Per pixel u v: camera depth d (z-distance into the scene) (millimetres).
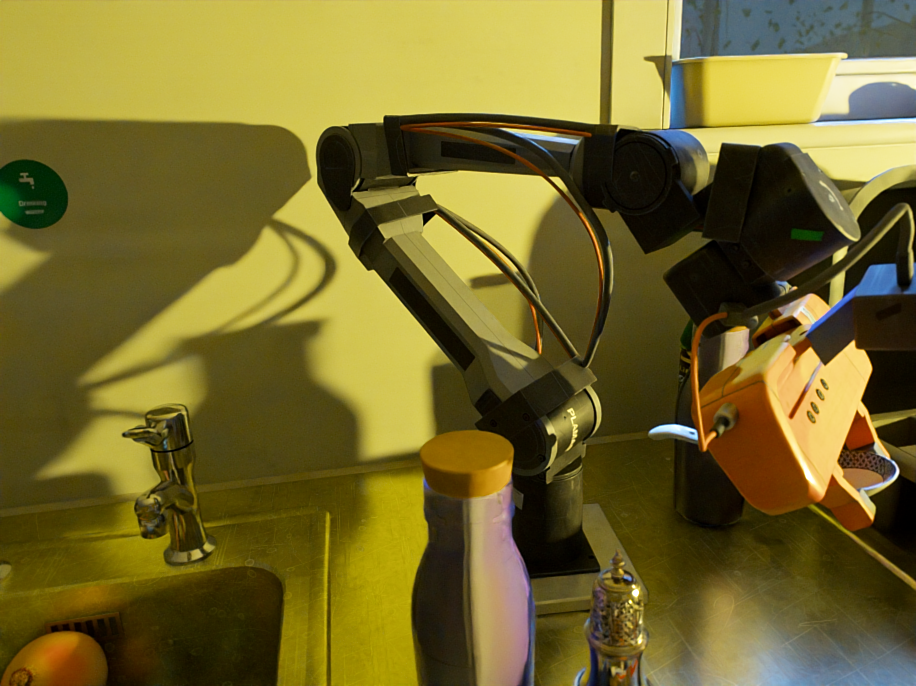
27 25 608
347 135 574
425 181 711
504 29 683
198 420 737
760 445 366
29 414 702
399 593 573
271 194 686
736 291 420
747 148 397
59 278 671
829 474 376
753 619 527
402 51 671
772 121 740
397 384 768
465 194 722
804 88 728
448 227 729
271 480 767
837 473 398
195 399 730
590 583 557
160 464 595
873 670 474
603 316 530
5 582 605
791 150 395
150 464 741
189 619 623
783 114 737
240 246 695
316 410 759
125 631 615
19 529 693
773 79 718
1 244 653
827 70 723
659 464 773
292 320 726
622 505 693
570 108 718
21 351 684
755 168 398
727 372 416
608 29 702
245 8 636
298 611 553
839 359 462
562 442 536
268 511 701
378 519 685
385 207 600
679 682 471
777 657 489
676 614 536
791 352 394
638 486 728
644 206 438
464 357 574
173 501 559
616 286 785
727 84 713
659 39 709
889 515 622
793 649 496
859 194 659
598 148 446
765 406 361
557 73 705
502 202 732
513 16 681
